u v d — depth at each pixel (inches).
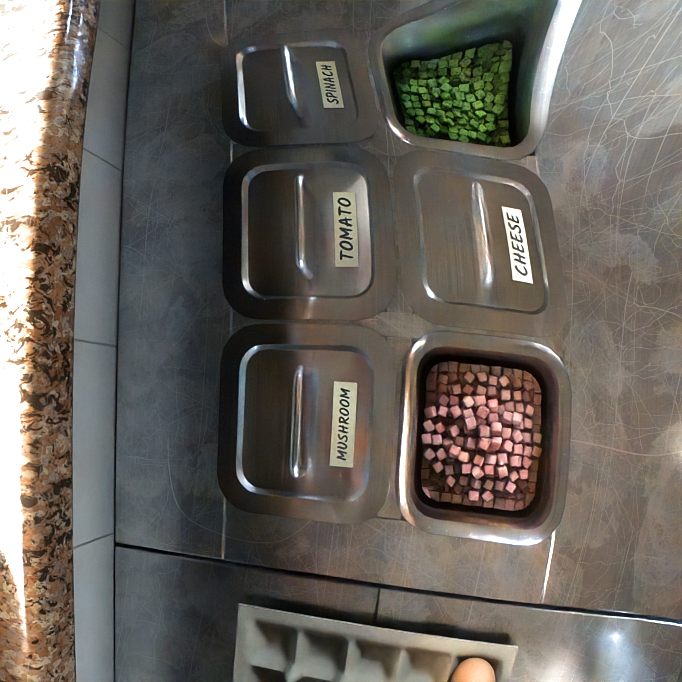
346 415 18.25
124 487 22.78
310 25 15.03
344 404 18.22
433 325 16.23
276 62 16.39
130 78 19.31
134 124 19.74
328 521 18.90
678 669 12.92
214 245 19.28
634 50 11.33
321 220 17.41
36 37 9.06
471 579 16.92
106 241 20.42
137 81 19.21
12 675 12.02
